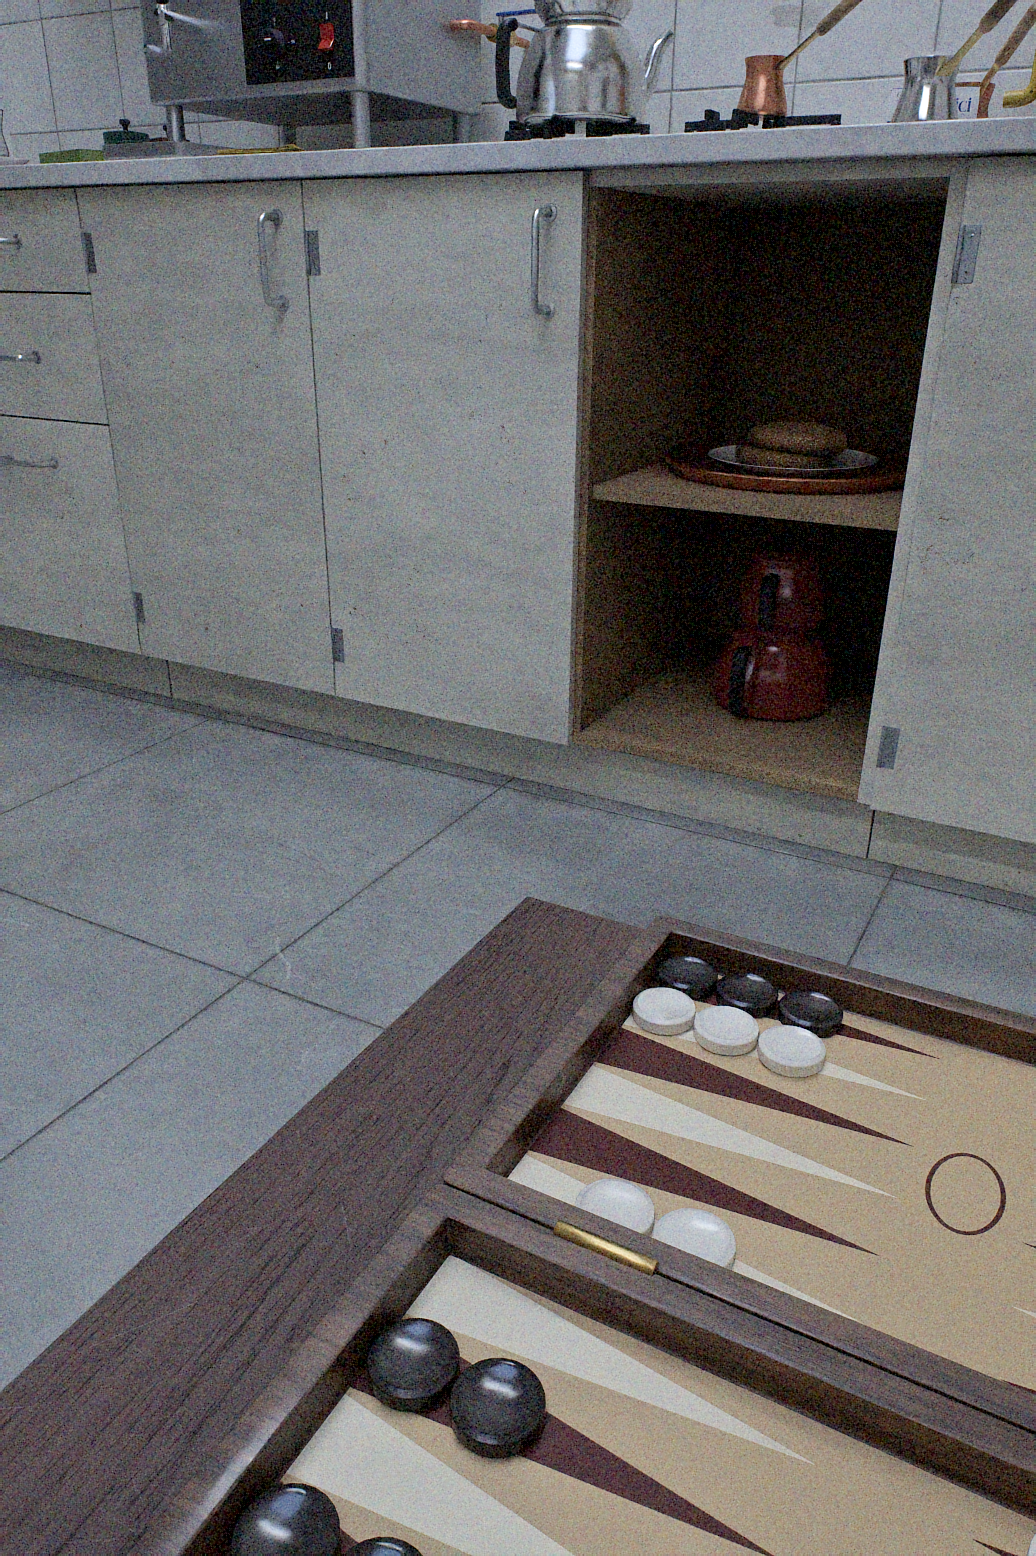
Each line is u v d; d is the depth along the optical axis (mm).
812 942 1352
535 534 1540
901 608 1342
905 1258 383
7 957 1308
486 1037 503
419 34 1647
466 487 1565
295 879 1481
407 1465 315
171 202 1626
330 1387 329
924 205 1661
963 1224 397
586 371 1439
